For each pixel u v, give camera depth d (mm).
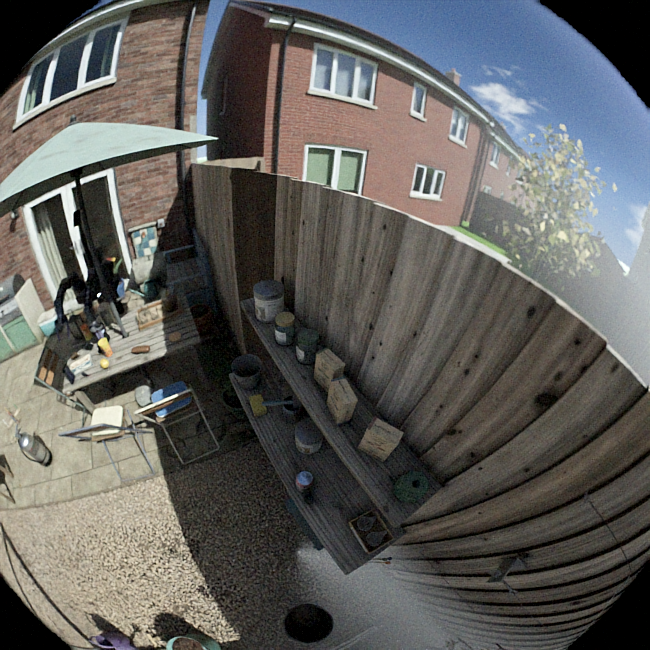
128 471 1463
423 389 535
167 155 2520
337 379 638
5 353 1765
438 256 405
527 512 312
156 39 1101
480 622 388
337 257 651
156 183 2692
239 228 1375
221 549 1200
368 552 648
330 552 679
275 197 869
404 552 813
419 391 547
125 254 3060
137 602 681
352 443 617
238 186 1199
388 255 507
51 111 890
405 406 603
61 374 1983
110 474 1389
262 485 1623
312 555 1250
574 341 226
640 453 112
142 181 2544
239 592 975
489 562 390
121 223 2754
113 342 1554
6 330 1688
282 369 792
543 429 281
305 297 899
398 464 574
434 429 529
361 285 605
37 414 1501
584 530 177
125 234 2892
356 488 885
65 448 1389
